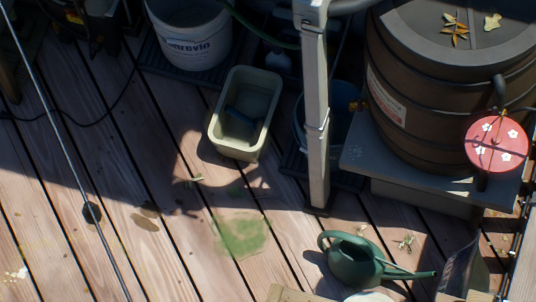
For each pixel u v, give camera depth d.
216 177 5.539
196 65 5.634
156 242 5.452
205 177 5.541
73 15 5.437
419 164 5.049
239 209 5.487
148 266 5.418
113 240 5.461
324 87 4.631
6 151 5.614
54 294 5.392
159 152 5.588
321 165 5.089
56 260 5.441
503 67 4.402
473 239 5.407
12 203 5.533
